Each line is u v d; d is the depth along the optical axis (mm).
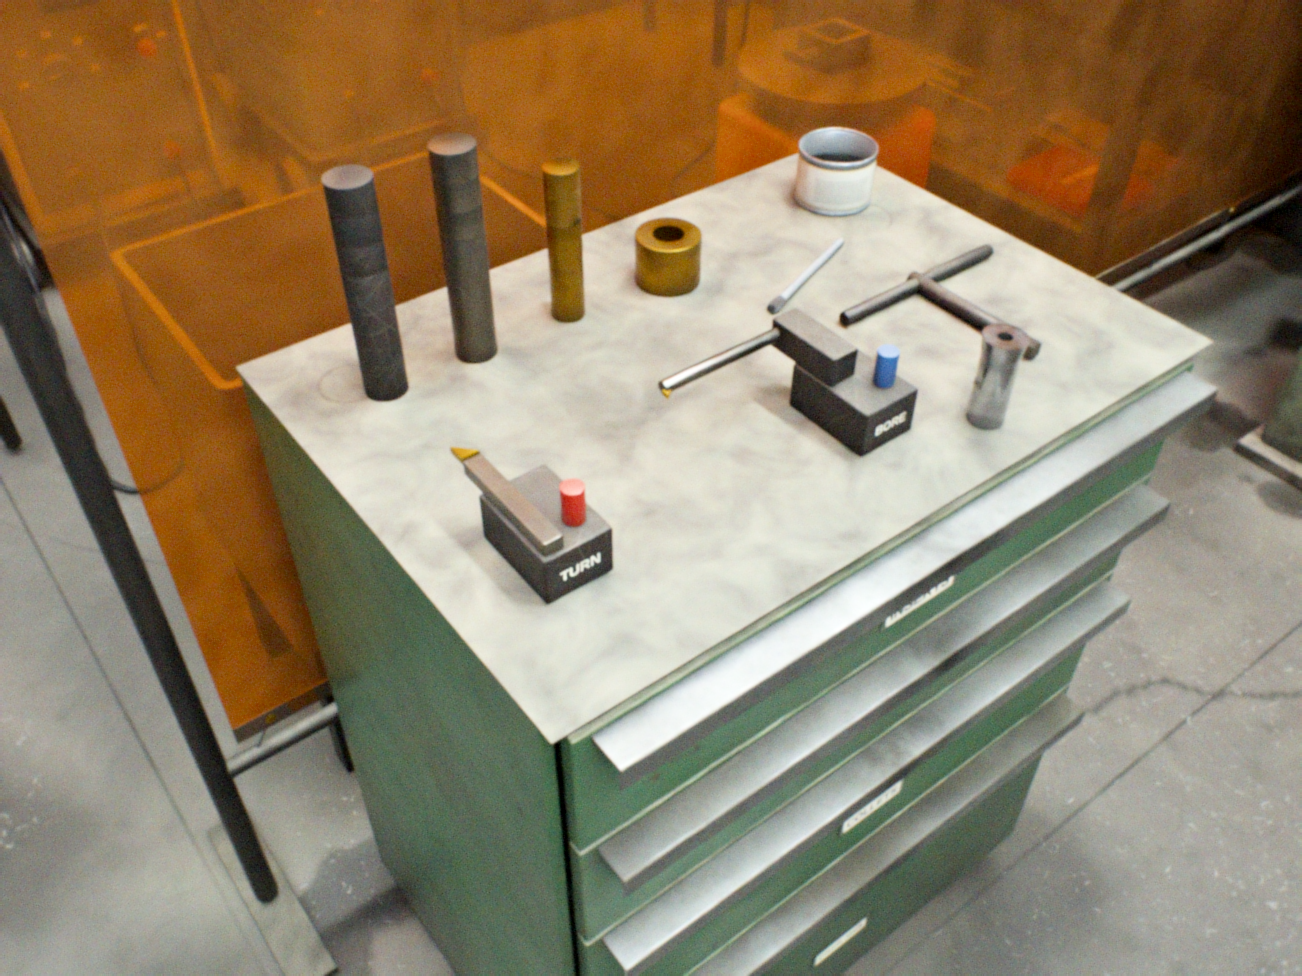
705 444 963
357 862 1675
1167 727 1849
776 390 1016
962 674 1146
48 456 2326
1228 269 2838
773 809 1037
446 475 934
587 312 1104
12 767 1792
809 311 1105
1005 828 1573
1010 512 933
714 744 895
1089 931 1600
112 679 1917
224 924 1607
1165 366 1042
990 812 1483
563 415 991
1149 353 1056
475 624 820
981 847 1550
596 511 904
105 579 2081
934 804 1277
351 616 1090
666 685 801
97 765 1795
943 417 989
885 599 864
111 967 1562
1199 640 1980
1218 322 2672
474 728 895
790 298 1122
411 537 883
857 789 1066
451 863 1198
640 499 914
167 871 1665
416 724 1057
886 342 1069
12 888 1646
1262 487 2262
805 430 976
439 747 1020
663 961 1074
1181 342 1069
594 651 802
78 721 1856
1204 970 1560
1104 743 1826
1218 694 1896
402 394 1007
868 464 945
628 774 763
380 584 947
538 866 912
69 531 2170
